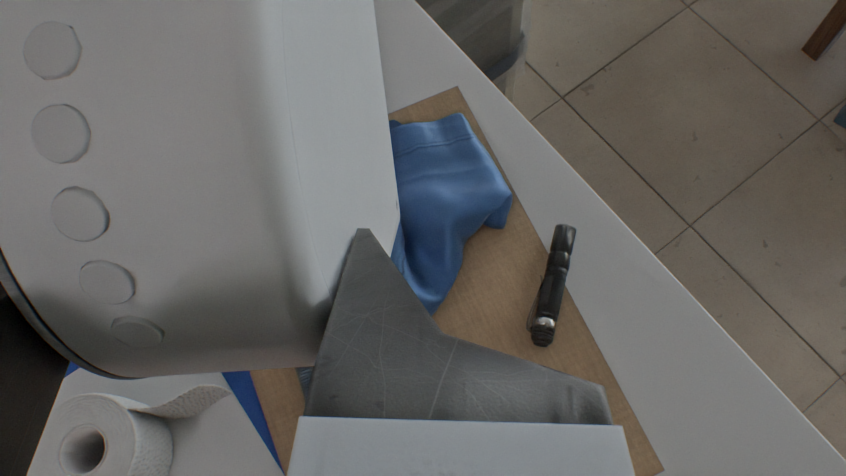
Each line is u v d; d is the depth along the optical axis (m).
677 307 0.436
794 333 1.311
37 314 0.105
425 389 0.083
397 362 0.088
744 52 1.546
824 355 1.294
